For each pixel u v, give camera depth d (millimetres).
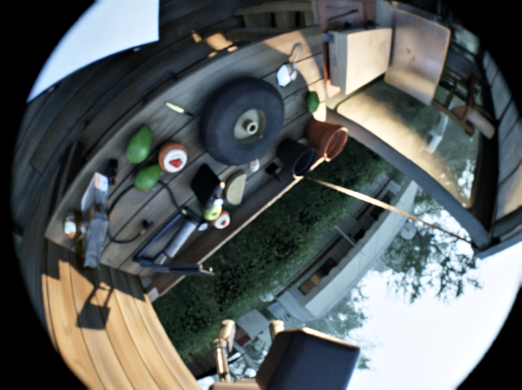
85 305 316
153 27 248
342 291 4620
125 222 462
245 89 395
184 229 599
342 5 526
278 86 535
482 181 612
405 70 832
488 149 680
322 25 579
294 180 804
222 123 411
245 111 440
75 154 474
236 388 74
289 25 801
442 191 588
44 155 523
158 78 353
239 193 711
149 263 591
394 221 4433
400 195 3882
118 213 428
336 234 5552
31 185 490
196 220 663
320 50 518
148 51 711
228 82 400
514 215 261
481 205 563
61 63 133
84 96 587
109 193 376
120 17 172
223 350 122
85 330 249
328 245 5446
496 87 746
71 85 474
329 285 3562
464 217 525
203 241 748
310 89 628
